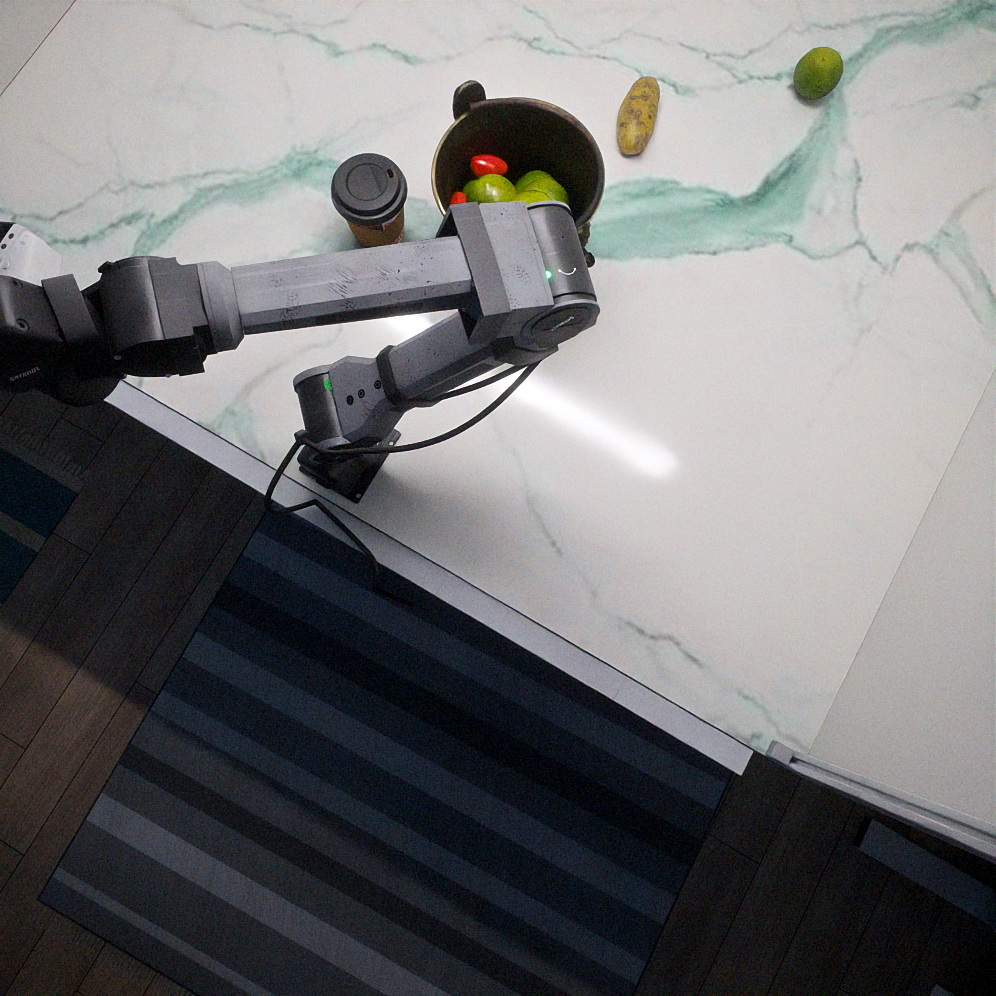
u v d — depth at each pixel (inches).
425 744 66.62
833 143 37.45
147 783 65.92
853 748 29.11
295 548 69.63
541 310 20.98
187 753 66.38
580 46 38.35
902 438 34.79
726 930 64.29
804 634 33.19
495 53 38.25
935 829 21.12
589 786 66.07
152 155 37.13
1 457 71.04
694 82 38.02
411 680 67.59
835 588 33.55
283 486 34.35
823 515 34.13
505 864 64.91
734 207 36.81
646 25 38.58
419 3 38.74
